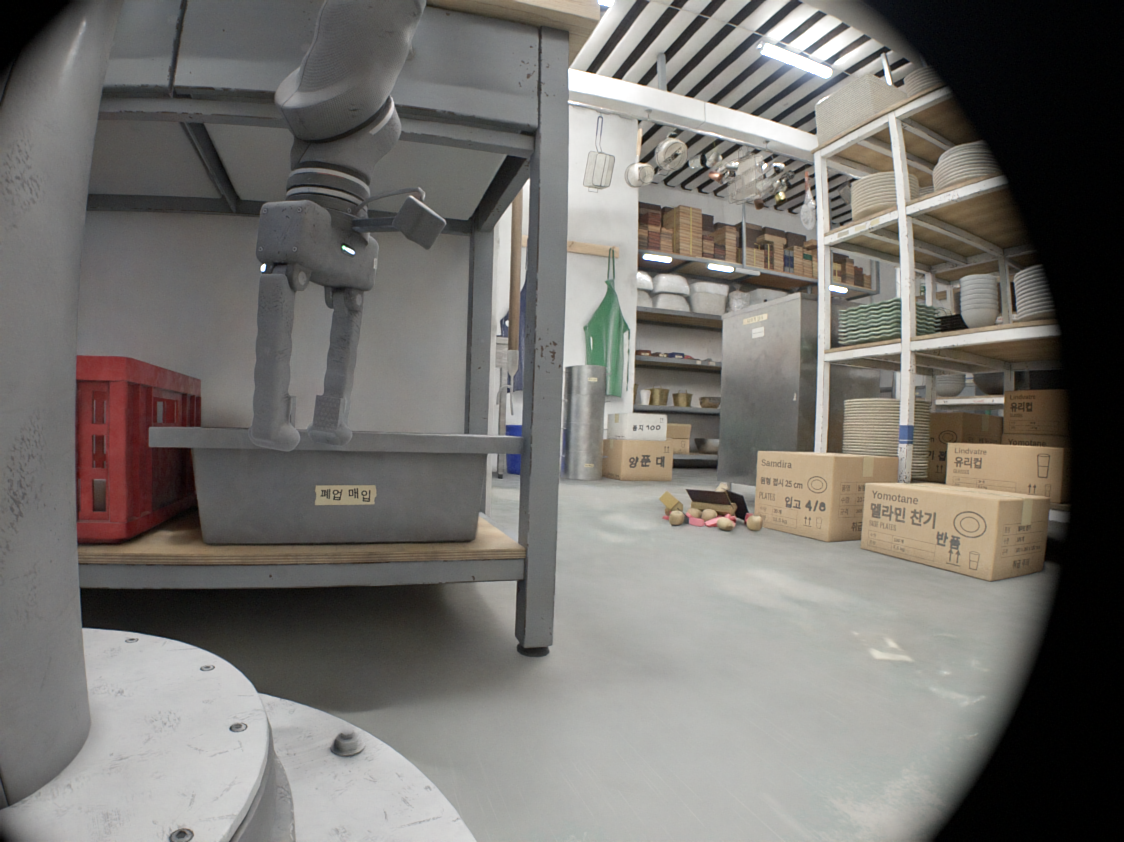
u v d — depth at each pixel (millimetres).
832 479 1408
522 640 658
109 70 512
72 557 210
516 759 442
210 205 888
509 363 1118
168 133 644
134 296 921
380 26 346
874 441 1613
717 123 3094
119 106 534
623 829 354
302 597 859
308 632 712
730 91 3374
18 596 172
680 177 4711
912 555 1169
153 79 524
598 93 2911
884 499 1261
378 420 1032
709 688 573
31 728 173
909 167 1754
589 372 3198
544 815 370
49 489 190
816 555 1254
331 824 294
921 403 1551
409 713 514
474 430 997
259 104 569
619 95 2940
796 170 4411
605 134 3797
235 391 971
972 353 1534
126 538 603
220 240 950
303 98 350
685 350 5033
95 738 214
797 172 4409
